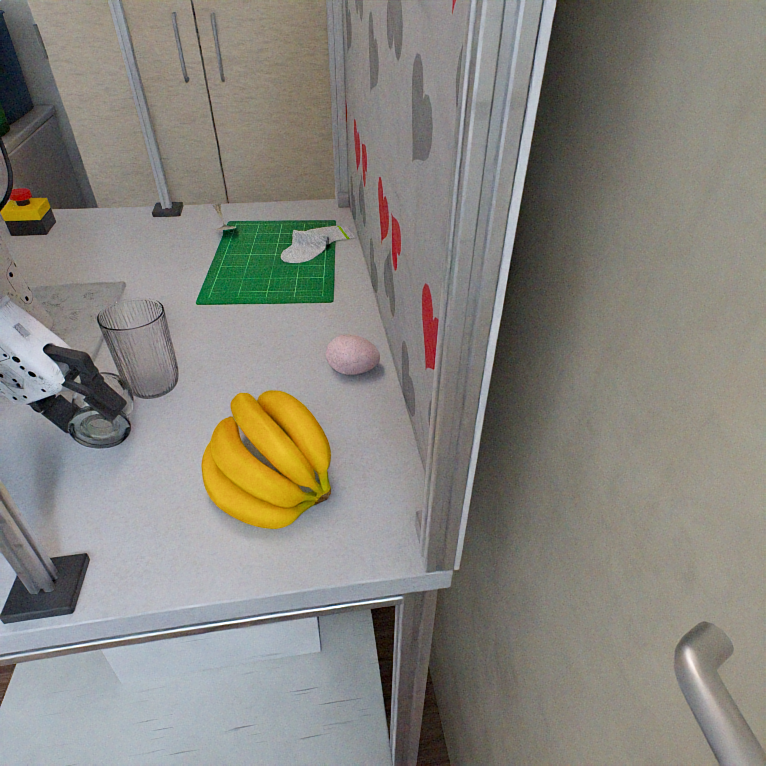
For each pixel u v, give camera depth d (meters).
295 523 0.613
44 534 0.601
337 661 1.055
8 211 1.142
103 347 0.869
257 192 1.733
